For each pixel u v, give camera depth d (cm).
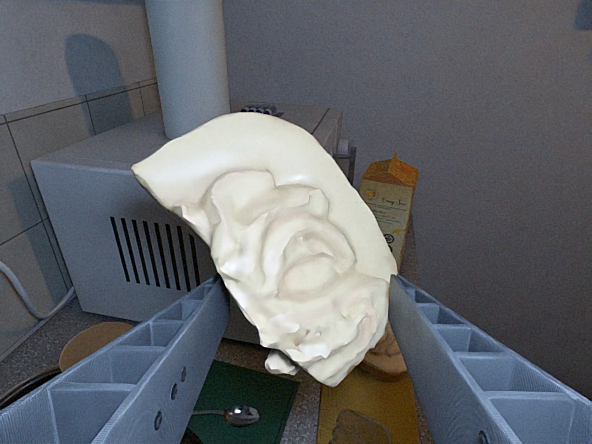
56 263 60.2
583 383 111.6
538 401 6.8
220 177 12.6
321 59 84.1
